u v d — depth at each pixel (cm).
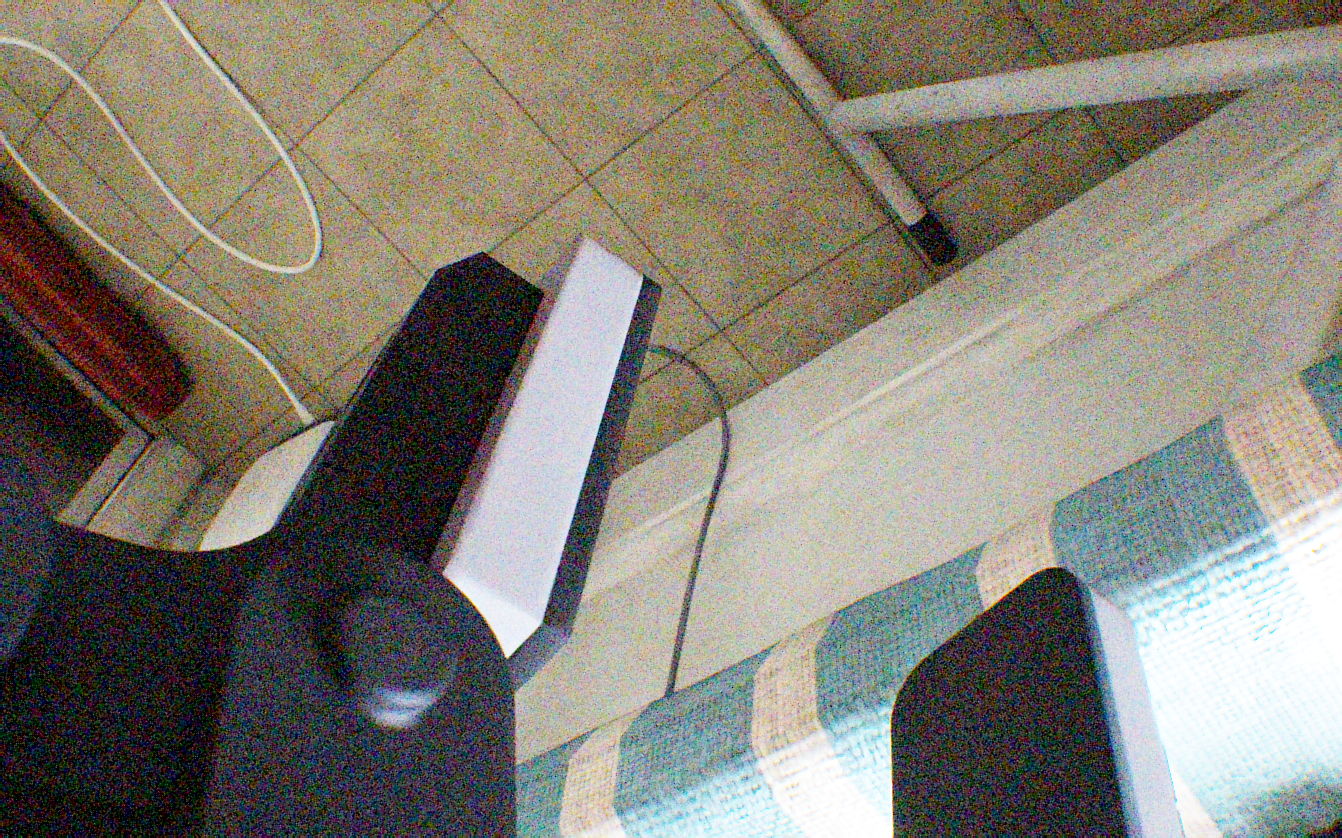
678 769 16.3
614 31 100.6
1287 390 13.7
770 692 16.1
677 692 18.4
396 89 106.0
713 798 15.9
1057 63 96.9
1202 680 13.1
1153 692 13.3
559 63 102.8
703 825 15.9
